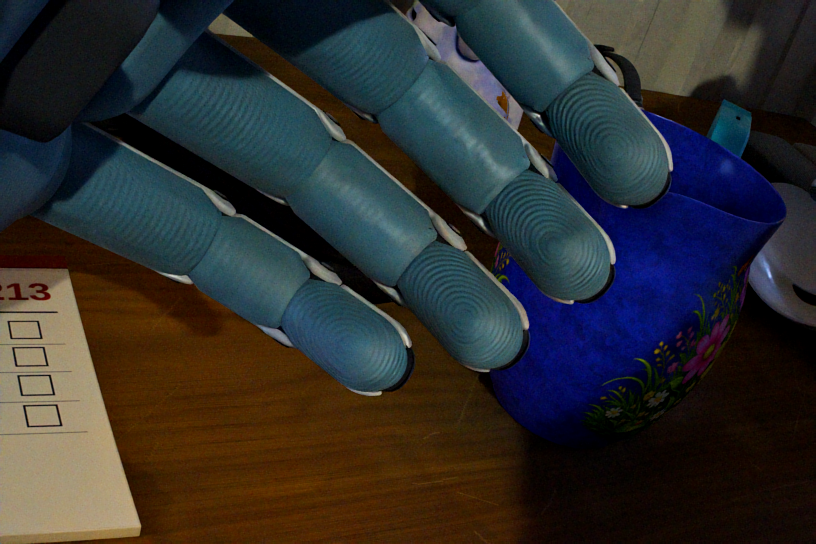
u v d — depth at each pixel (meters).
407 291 0.159
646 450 0.415
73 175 0.128
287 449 0.349
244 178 0.156
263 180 0.156
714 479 0.412
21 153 0.090
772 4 0.938
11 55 0.068
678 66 0.916
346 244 0.161
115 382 0.349
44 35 0.068
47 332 0.351
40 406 0.319
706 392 0.471
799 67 1.014
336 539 0.320
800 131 0.970
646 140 0.147
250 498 0.323
